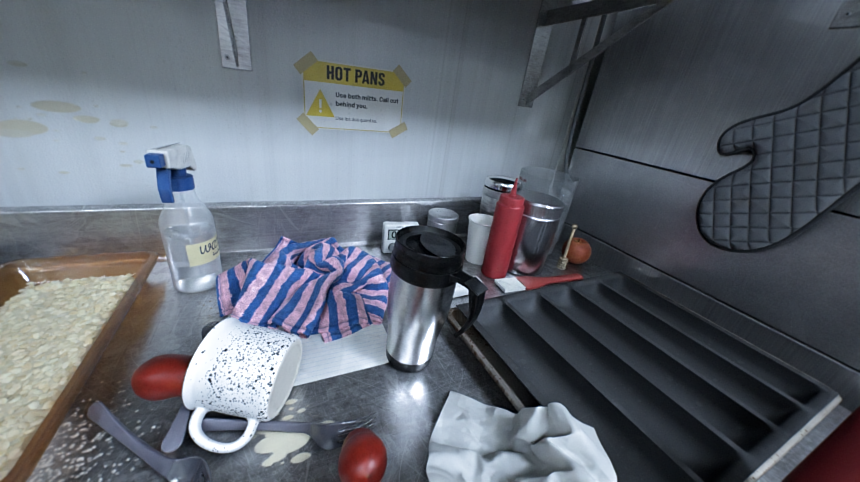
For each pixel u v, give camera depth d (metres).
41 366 0.342
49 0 0.420
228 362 0.297
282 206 0.614
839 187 0.437
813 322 0.495
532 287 0.626
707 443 0.351
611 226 0.782
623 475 0.321
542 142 0.860
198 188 0.580
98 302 0.438
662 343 0.517
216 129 0.553
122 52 0.467
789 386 0.455
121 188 0.535
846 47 0.449
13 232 0.472
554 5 0.703
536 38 0.719
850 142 0.425
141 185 0.544
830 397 0.418
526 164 0.870
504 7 0.664
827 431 0.407
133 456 0.288
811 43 0.478
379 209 0.701
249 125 0.571
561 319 0.518
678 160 0.644
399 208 0.720
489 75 0.715
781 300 0.525
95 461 0.281
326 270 0.527
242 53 0.520
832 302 0.477
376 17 0.579
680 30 0.625
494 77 0.722
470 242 0.686
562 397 0.398
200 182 0.578
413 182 0.753
